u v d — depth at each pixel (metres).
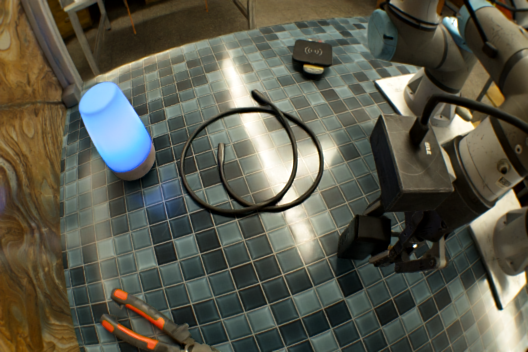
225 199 0.437
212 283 0.373
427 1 0.293
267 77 0.570
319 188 0.444
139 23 2.285
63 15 2.077
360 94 0.548
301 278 0.376
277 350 0.326
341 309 0.351
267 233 0.409
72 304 0.343
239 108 0.517
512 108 0.143
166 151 0.482
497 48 0.151
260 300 0.362
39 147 0.396
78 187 0.448
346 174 0.456
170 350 0.304
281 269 0.383
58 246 0.381
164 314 0.349
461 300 0.338
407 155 0.178
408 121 0.194
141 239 0.404
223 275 0.379
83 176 0.459
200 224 0.417
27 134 0.357
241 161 0.470
